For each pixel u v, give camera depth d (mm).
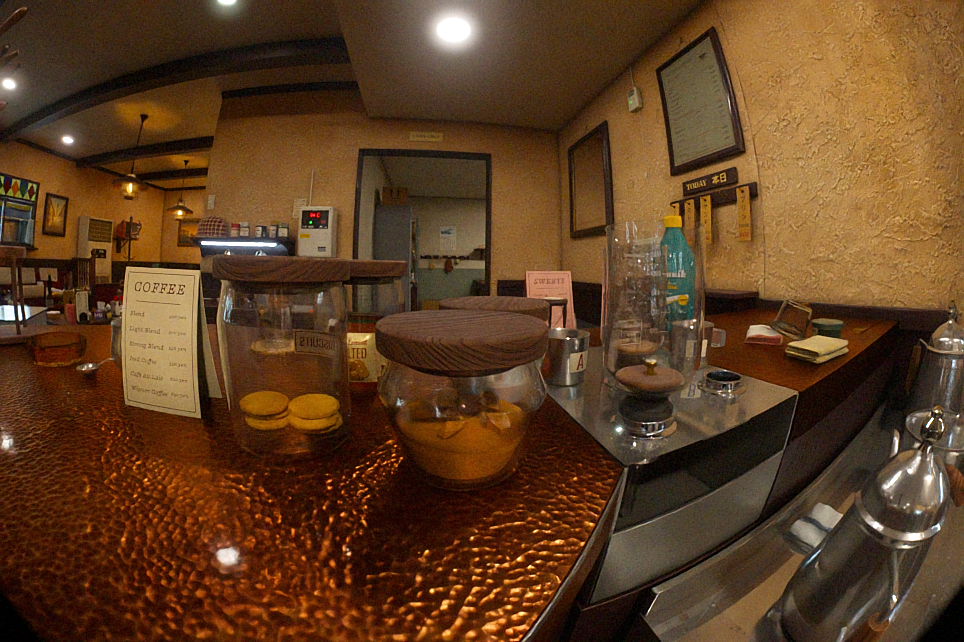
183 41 1334
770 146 793
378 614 73
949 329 166
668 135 1294
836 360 278
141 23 1001
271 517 118
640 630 162
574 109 2188
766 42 711
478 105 2197
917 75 227
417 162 3862
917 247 313
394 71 1721
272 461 172
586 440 230
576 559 108
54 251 2091
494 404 222
